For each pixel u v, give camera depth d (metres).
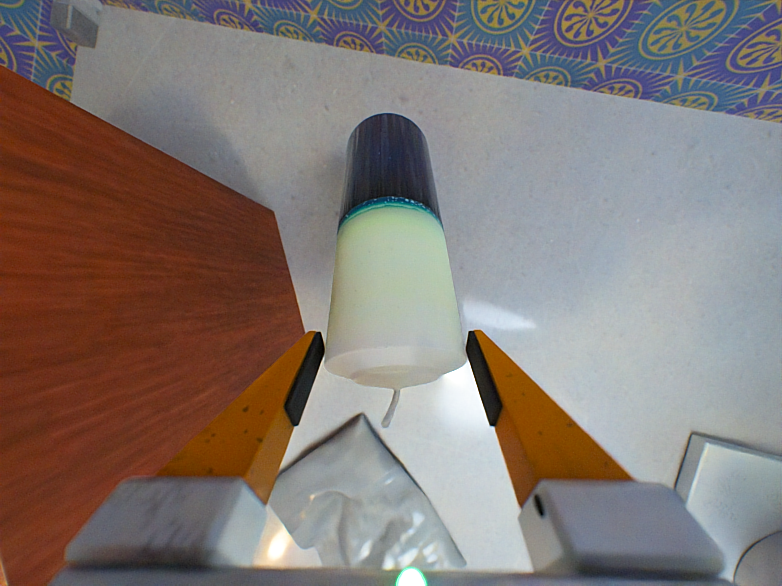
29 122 0.116
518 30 0.247
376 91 0.310
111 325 0.127
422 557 0.313
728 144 0.285
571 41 0.246
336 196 0.320
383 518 0.326
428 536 0.319
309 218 0.324
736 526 0.287
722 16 0.204
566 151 0.298
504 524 0.323
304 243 0.326
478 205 0.308
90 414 0.112
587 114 0.294
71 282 0.116
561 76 0.283
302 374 0.077
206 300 0.188
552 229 0.303
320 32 0.298
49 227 0.113
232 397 0.190
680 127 0.288
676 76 0.256
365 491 0.309
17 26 0.290
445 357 0.083
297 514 0.327
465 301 0.314
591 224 0.299
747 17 0.201
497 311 0.312
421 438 0.326
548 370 0.311
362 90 0.312
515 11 0.232
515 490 0.060
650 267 0.297
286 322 0.291
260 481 0.057
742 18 0.202
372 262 0.091
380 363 0.081
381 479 0.309
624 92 0.285
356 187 0.117
